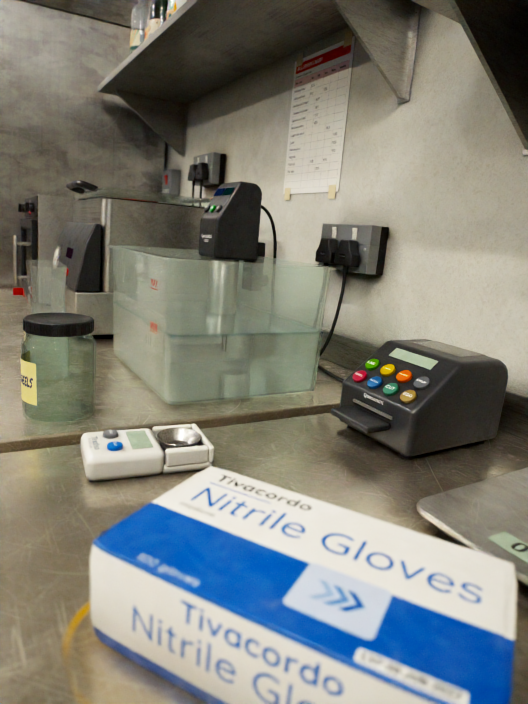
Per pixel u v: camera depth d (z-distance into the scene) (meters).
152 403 0.683
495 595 0.251
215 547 0.273
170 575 0.247
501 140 0.697
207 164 1.444
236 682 0.234
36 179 1.638
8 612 0.295
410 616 0.232
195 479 0.348
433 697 0.189
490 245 0.722
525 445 0.647
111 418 0.617
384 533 0.301
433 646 0.214
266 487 0.345
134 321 0.778
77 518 0.400
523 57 0.600
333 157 1.018
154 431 0.532
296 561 0.267
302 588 0.246
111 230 0.983
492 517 0.419
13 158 1.588
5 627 0.283
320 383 0.854
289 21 0.959
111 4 1.618
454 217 0.774
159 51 1.185
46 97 1.592
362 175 0.950
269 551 0.273
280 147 1.190
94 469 0.453
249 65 1.237
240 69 1.273
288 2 0.879
